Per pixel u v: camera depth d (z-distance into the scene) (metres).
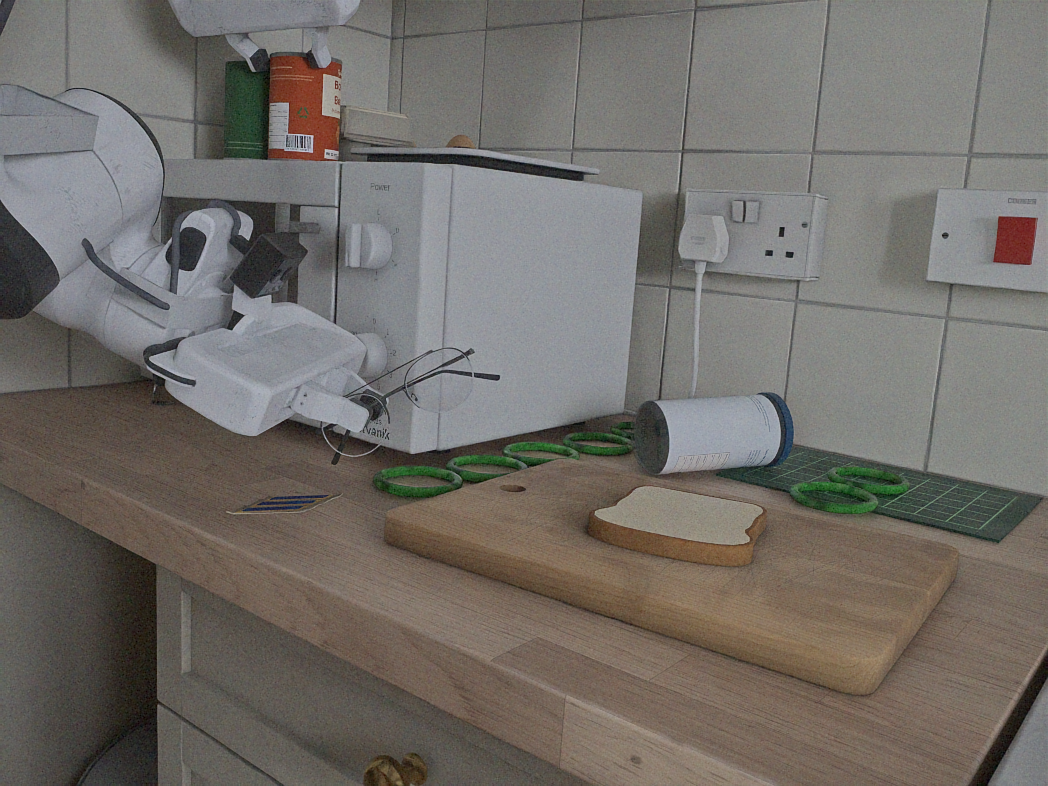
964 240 0.842
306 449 0.844
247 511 0.657
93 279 0.648
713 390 1.055
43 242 0.555
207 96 1.109
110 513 0.687
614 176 1.111
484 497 0.665
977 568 0.646
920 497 0.816
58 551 1.038
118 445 0.811
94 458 0.765
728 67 1.009
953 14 0.864
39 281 0.559
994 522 0.753
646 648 0.486
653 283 1.092
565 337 0.935
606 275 0.975
